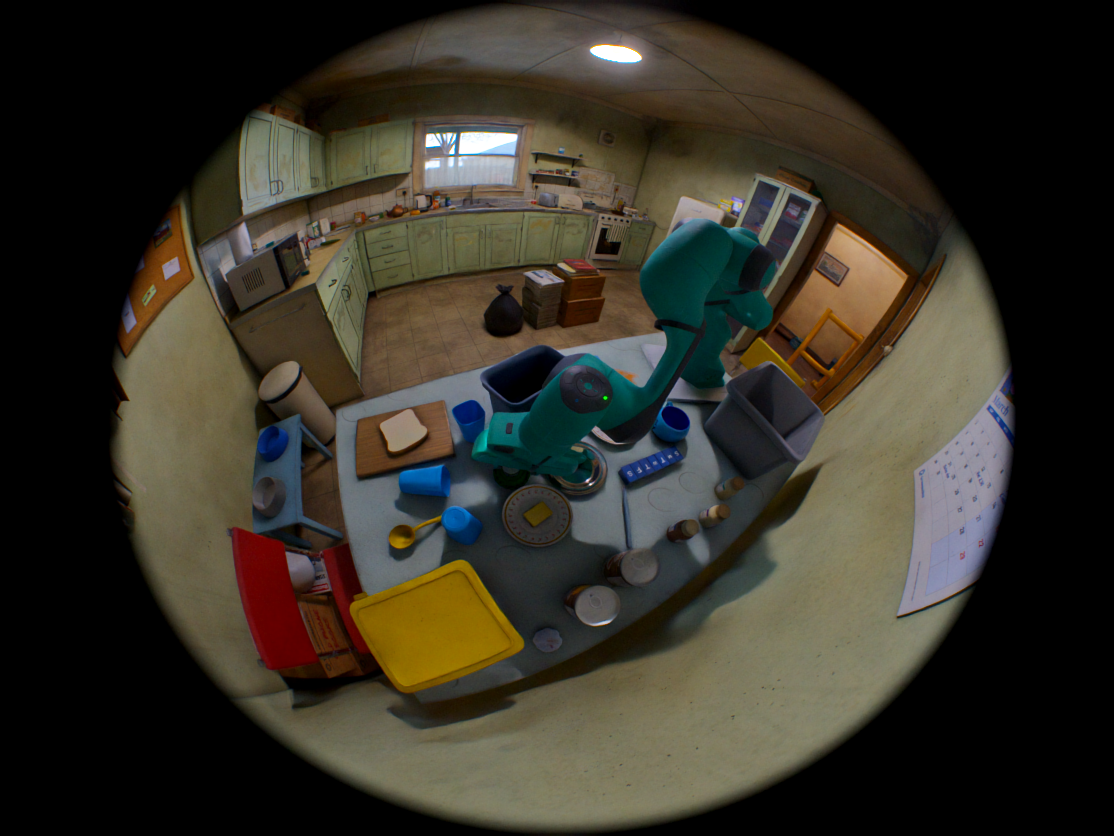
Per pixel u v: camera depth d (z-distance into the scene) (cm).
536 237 263.1
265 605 22.1
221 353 54.8
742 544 58.7
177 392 25.3
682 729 9.6
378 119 81.0
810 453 87.9
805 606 17.9
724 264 31.5
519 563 46.1
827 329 275.8
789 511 53.8
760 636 18.9
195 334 33.7
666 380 37.9
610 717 16.4
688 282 31.6
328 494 107.1
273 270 62.8
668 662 25.4
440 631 25.2
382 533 44.1
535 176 233.7
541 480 58.3
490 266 270.2
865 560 14.9
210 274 33.8
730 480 57.9
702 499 60.3
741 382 64.6
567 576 45.7
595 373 32.7
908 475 17.0
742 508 59.6
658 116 162.6
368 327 197.5
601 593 35.7
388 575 39.0
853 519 24.8
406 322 207.0
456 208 208.5
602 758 8.3
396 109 86.7
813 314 288.8
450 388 71.0
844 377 173.1
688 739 7.7
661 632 37.4
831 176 78.6
